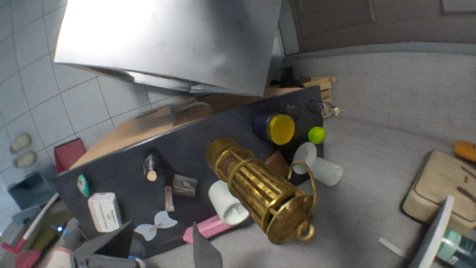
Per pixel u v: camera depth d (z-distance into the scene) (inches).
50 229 18.23
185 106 17.57
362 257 11.69
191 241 15.72
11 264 11.36
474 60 10.82
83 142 36.93
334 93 43.60
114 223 12.28
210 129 15.39
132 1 8.68
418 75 21.85
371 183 19.69
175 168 14.93
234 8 11.85
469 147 13.22
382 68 28.54
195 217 17.18
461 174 9.51
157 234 15.78
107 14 8.23
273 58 54.60
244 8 12.16
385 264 10.05
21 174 28.30
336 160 26.95
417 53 20.34
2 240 17.02
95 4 7.56
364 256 11.69
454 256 5.23
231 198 14.14
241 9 12.10
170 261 16.11
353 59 34.18
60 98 31.23
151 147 13.55
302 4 39.19
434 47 16.67
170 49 10.95
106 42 8.86
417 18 17.23
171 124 19.00
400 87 26.35
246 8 12.23
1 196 24.31
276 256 14.80
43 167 32.06
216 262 4.35
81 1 6.98
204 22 11.32
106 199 11.72
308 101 19.51
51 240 17.51
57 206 30.25
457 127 17.11
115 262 3.53
